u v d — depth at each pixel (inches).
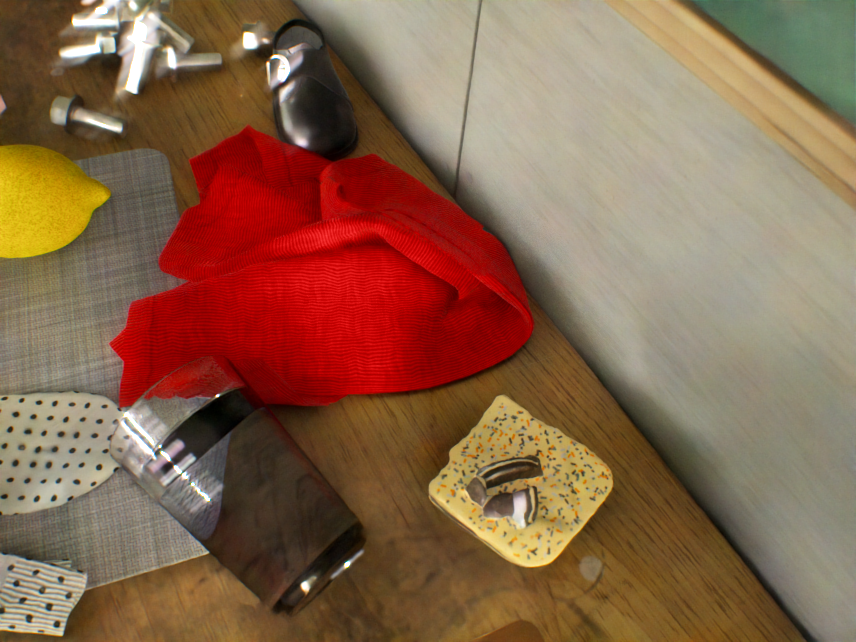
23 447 15.77
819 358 11.75
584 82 14.34
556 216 17.22
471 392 17.58
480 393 17.58
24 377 16.92
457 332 18.31
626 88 13.34
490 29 16.55
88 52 23.54
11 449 15.73
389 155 22.37
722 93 9.99
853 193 8.78
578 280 17.48
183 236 19.52
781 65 9.23
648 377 16.43
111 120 21.52
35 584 13.79
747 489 14.77
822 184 10.43
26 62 24.08
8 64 23.96
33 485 15.26
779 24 9.01
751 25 9.39
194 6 26.57
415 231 18.35
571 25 14.00
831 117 8.73
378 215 18.50
